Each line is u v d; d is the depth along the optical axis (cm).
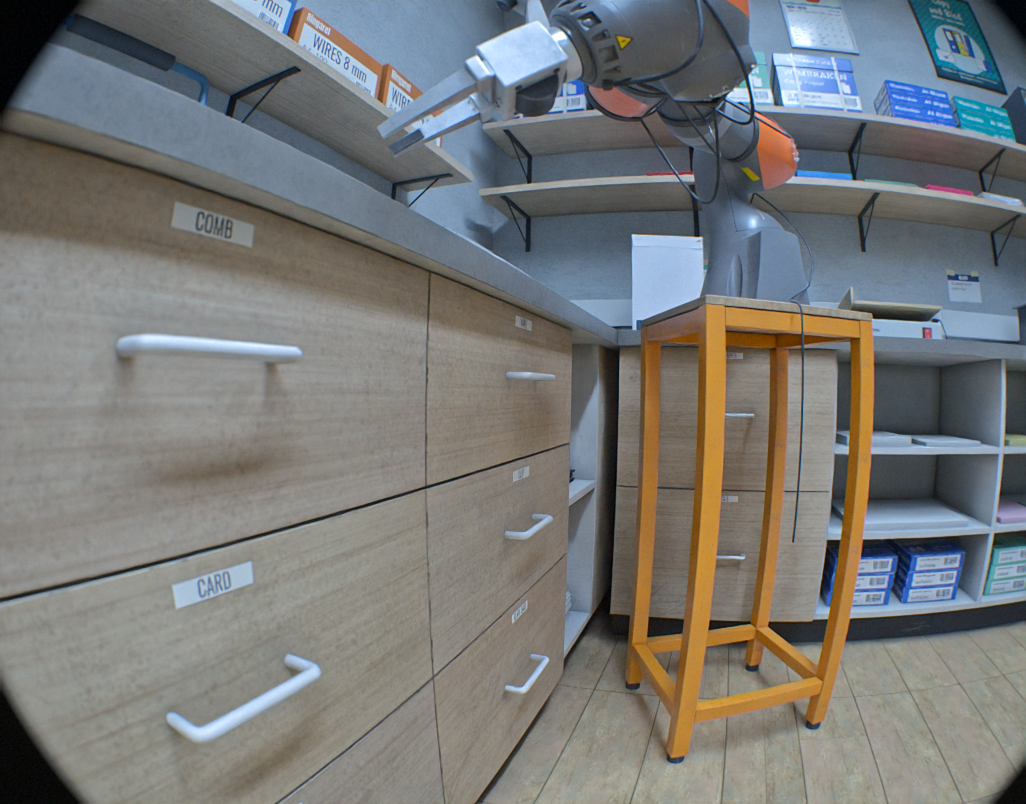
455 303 64.6
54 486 19.3
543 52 39.2
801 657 108.6
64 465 20.1
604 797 82.4
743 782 81.9
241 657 31.9
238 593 32.6
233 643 31.4
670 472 149.1
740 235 103.1
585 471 151.2
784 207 186.1
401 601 53.5
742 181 106.4
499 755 79.3
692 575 92.3
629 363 152.2
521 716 89.7
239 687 31.1
